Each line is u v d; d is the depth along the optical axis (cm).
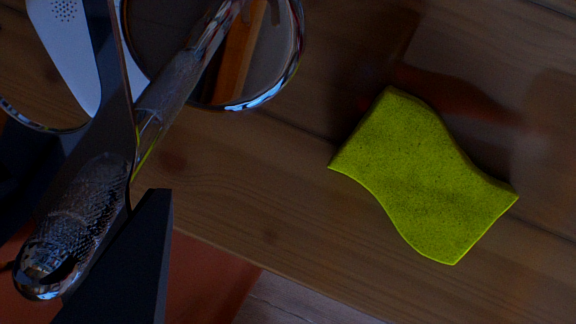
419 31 37.4
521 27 36.3
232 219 43.2
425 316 42.3
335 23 38.3
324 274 42.9
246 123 41.2
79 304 8.9
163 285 10.4
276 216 42.5
